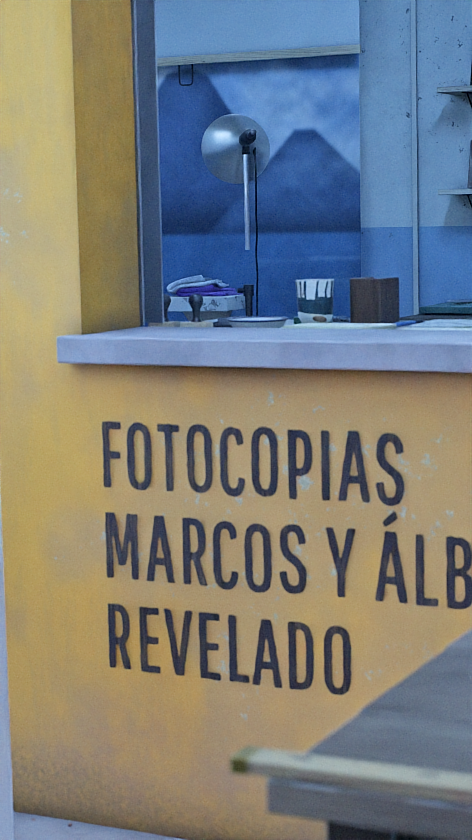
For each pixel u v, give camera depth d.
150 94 3.401
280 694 3.078
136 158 3.341
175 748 3.191
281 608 3.056
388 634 2.970
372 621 2.981
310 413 2.985
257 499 3.051
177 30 6.881
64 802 3.317
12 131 3.190
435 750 1.299
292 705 3.070
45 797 3.336
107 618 3.223
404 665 2.963
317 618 3.027
